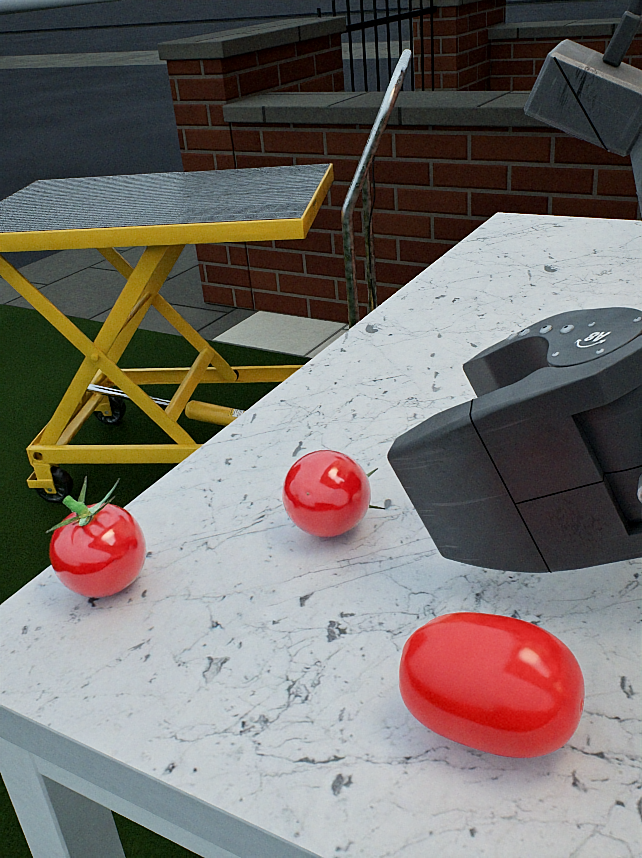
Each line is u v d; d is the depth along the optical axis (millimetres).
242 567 426
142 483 2000
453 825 291
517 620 309
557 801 296
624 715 326
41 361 2701
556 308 688
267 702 347
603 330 346
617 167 2098
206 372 2198
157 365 2596
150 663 372
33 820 427
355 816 298
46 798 407
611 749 313
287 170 1889
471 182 2312
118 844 463
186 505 480
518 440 336
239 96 2656
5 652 386
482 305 707
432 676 303
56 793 412
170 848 1160
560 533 350
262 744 329
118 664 373
